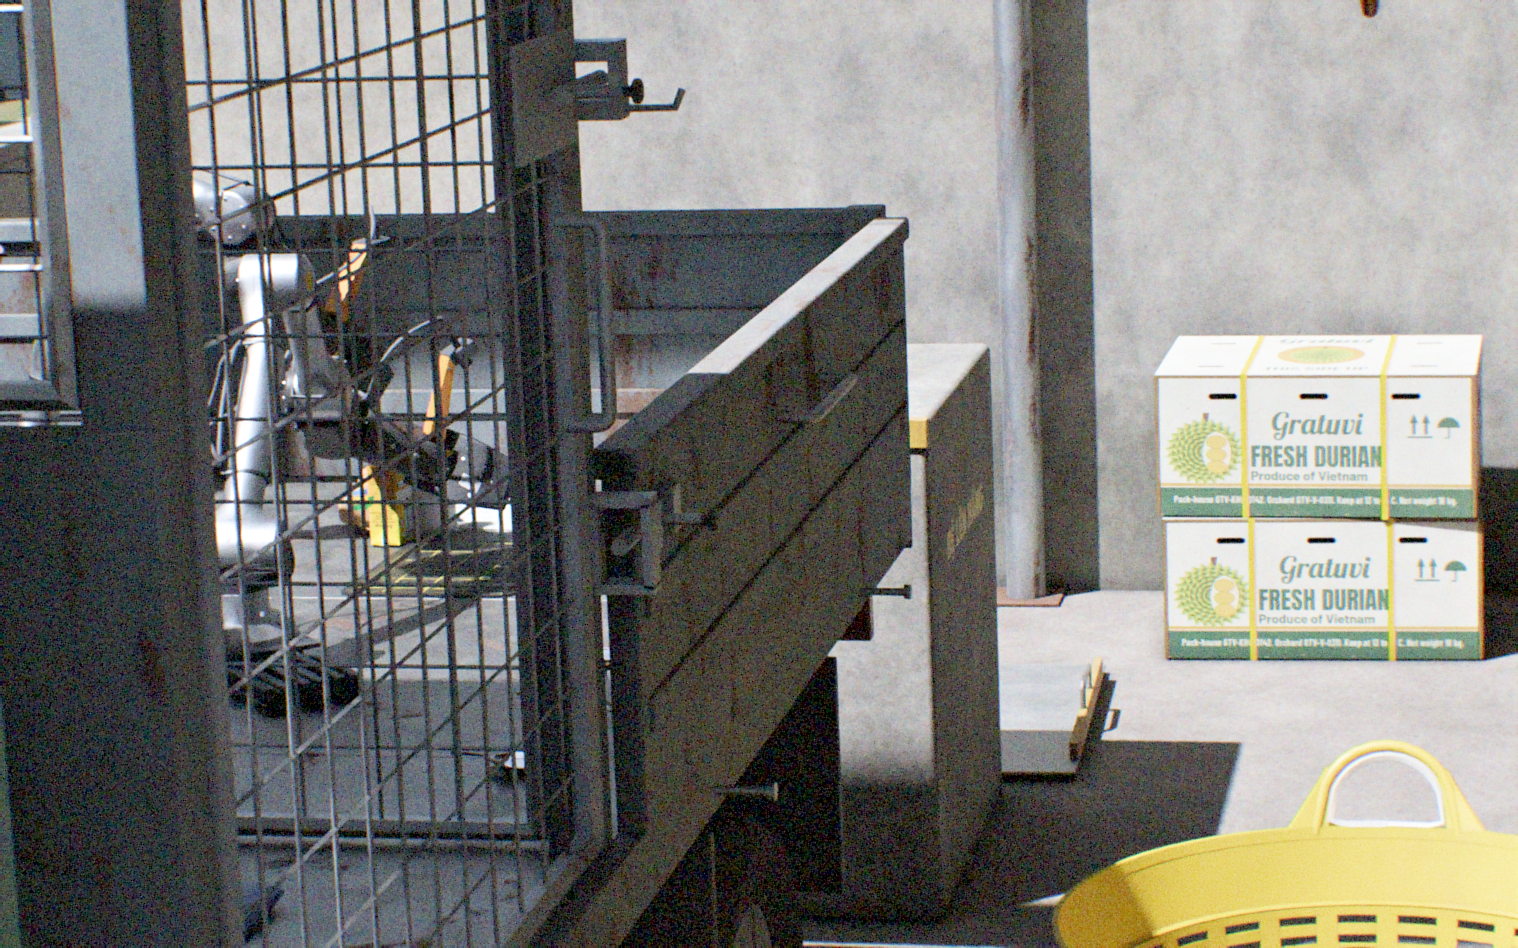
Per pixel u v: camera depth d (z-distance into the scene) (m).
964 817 5.904
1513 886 4.381
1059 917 4.172
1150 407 7.690
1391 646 7.111
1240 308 7.612
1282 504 7.097
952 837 5.779
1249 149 7.546
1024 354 7.603
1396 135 7.481
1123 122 7.587
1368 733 6.627
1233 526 7.118
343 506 4.932
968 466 5.947
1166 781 6.382
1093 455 7.734
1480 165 7.459
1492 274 7.496
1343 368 7.086
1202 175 7.576
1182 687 6.989
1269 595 7.132
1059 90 7.601
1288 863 4.450
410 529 4.819
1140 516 7.739
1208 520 7.124
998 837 6.103
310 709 4.002
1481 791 6.248
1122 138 7.594
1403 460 7.030
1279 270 7.581
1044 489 7.769
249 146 7.977
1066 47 7.581
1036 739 6.610
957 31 7.620
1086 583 7.790
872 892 5.690
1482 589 7.623
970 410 5.969
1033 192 7.560
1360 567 7.092
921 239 7.719
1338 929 4.443
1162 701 6.897
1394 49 7.449
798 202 7.757
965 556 5.915
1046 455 7.754
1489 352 7.527
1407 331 7.553
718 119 7.757
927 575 5.577
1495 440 7.559
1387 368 7.064
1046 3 7.572
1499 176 7.455
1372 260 7.539
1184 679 7.046
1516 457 7.557
